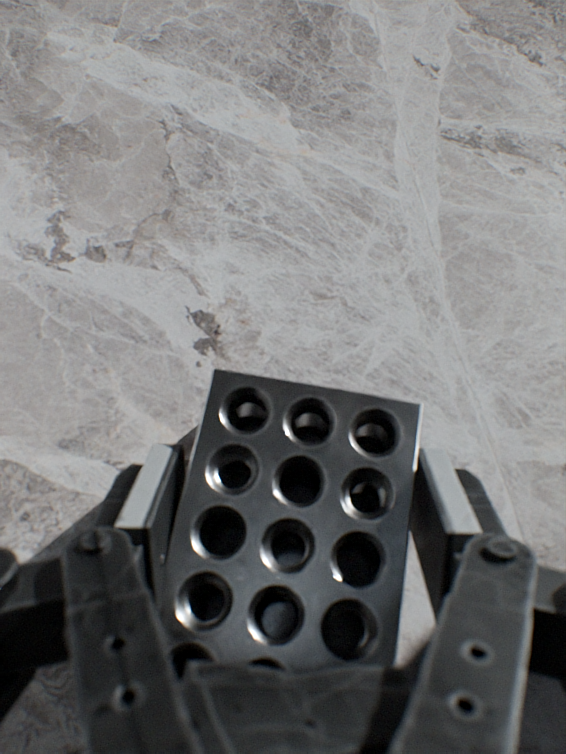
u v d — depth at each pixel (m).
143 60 0.226
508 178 0.204
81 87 0.222
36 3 0.238
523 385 0.177
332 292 0.189
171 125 0.215
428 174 0.205
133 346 0.183
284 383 0.150
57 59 0.227
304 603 0.131
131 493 0.131
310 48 0.227
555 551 0.159
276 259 0.194
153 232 0.198
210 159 0.209
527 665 0.110
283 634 0.153
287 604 0.156
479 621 0.088
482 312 0.186
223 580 0.134
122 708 0.075
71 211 0.202
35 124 0.216
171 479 0.140
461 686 0.078
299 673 0.126
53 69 0.225
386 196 0.202
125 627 0.087
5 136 0.214
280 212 0.200
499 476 0.167
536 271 0.191
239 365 0.180
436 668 0.081
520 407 0.174
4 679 0.109
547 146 0.209
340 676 0.088
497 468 0.168
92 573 0.106
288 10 0.235
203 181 0.205
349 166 0.207
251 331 0.184
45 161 0.209
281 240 0.196
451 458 0.169
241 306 0.188
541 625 0.106
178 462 0.148
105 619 0.089
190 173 0.207
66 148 0.211
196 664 0.090
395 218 0.199
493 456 0.169
